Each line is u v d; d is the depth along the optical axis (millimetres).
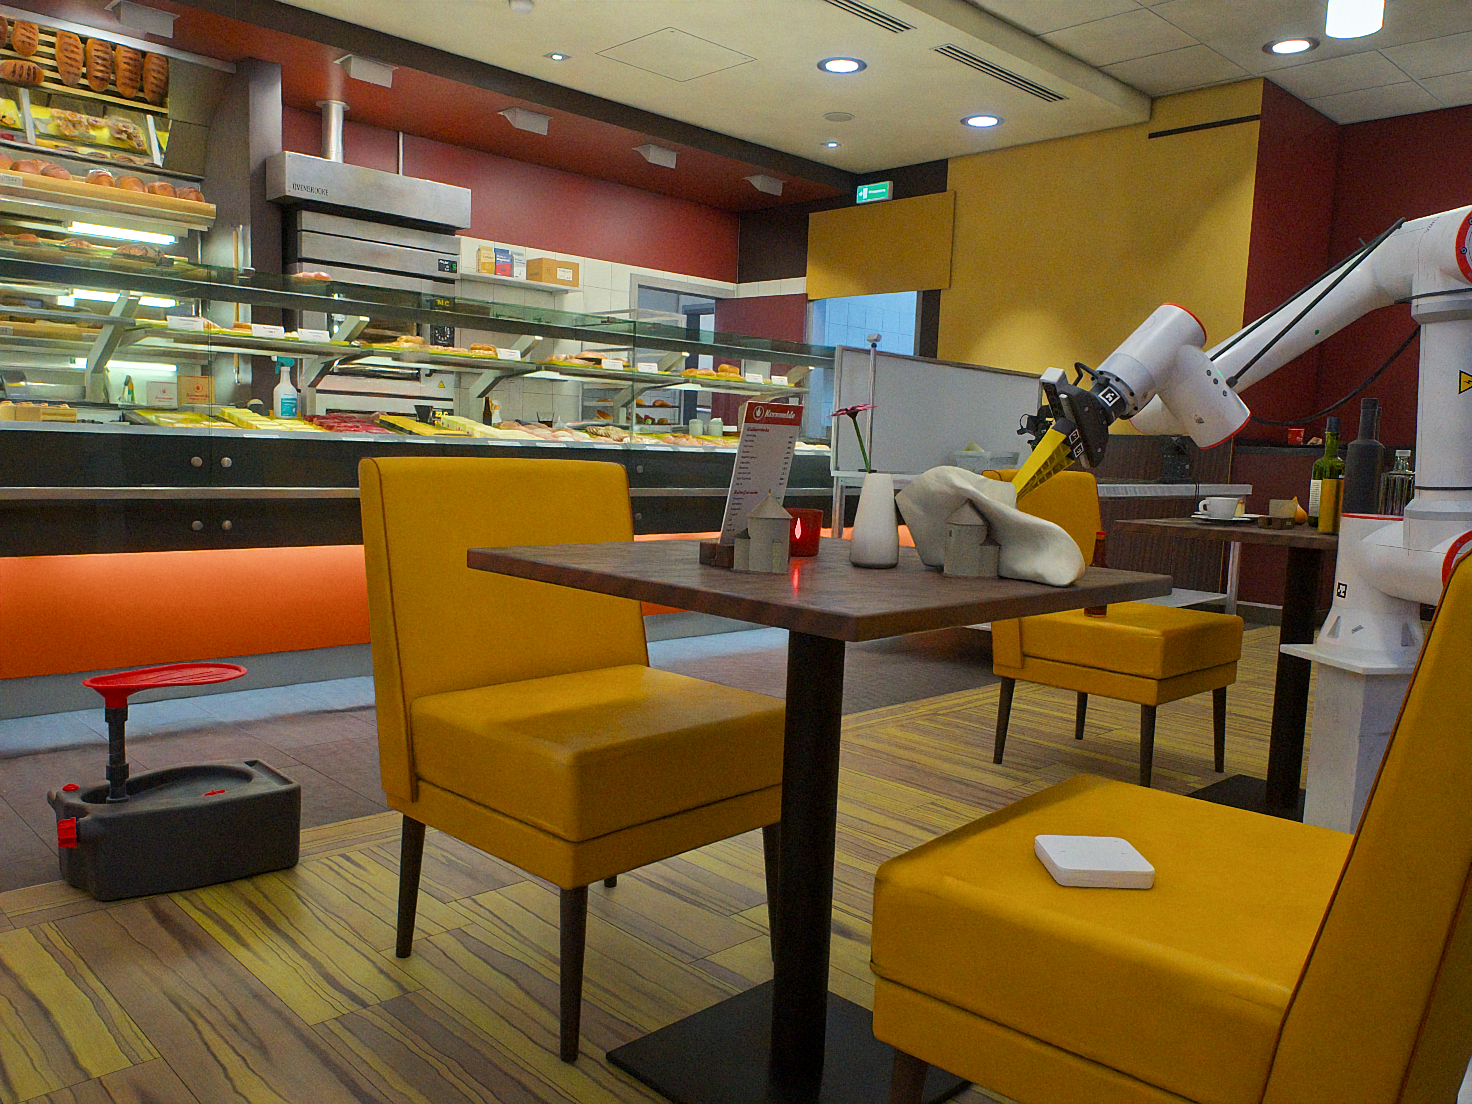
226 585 3782
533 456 4423
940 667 4791
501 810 1706
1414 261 1540
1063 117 6746
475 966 1941
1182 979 1011
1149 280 6804
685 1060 1651
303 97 6504
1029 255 7375
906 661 4897
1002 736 3324
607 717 1802
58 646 3454
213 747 3186
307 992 1829
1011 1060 1128
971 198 7670
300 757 3123
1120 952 1049
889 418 5453
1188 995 1007
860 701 4088
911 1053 1208
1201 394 1503
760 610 1187
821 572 1454
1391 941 883
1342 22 2766
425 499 1947
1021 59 5784
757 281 9156
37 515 3273
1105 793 1501
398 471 1908
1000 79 6101
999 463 5688
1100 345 7050
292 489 3630
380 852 2446
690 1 5194
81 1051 1633
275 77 5918
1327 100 6646
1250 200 6362
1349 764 1704
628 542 1766
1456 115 6664
